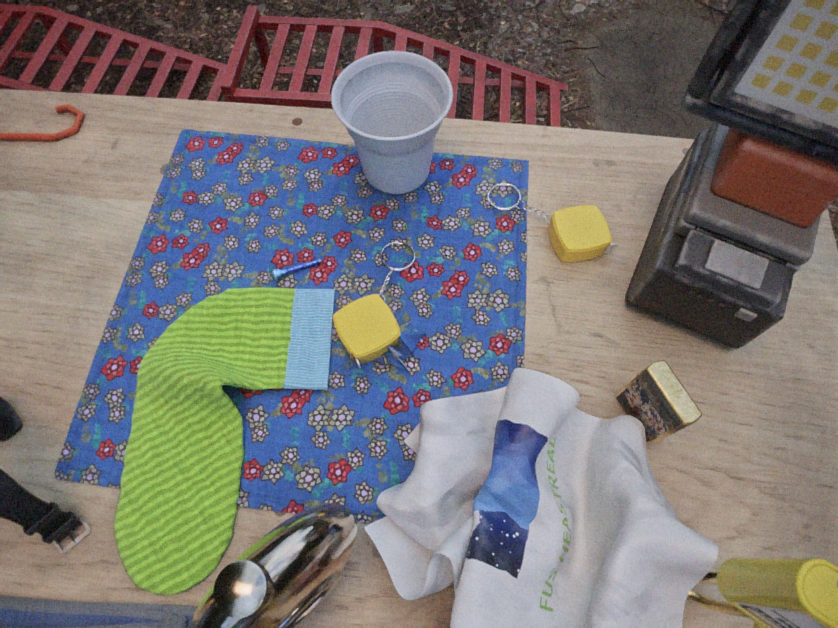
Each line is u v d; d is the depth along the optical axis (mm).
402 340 356
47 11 1498
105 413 353
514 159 434
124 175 435
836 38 224
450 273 392
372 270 394
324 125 453
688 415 291
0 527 325
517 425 291
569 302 383
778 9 223
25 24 1474
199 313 376
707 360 364
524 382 306
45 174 437
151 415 347
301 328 371
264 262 398
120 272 397
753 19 240
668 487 330
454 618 256
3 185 433
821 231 405
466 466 307
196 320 374
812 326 373
